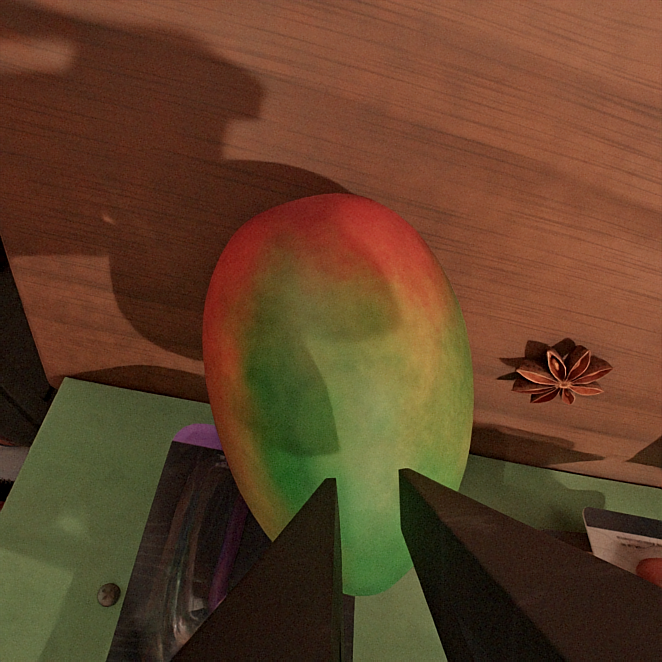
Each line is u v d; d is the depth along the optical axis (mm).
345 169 124
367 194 129
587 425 207
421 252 101
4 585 156
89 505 178
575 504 228
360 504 87
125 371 202
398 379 87
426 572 63
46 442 188
